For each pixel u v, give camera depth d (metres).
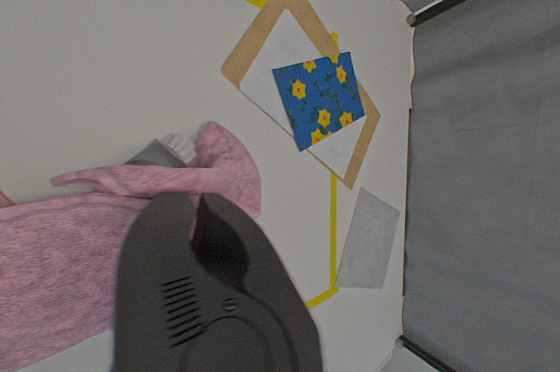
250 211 0.226
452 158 0.528
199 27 0.238
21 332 0.135
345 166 0.417
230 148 0.205
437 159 0.555
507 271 0.445
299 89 0.330
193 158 0.210
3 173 0.160
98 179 0.110
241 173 0.204
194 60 0.237
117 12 0.194
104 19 0.189
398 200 0.578
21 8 0.160
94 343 0.199
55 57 0.172
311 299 0.384
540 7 0.389
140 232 0.082
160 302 0.062
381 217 0.523
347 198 0.432
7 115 0.159
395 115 0.536
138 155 0.150
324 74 0.362
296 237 0.351
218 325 0.063
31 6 0.163
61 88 0.176
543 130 0.397
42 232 0.127
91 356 0.198
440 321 0.562
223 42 0.256
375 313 0.538
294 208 0.344
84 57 0.183
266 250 0.098
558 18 0.380
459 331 0.528
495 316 0.469
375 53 0.462
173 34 0.223
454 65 0.505
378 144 0.494
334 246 0.415
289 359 0.063
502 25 0.432
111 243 0.154
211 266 0.124
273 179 0.315
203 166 0.199
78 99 0.182
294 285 0.087
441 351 0.561
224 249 0.112
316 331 0.074
